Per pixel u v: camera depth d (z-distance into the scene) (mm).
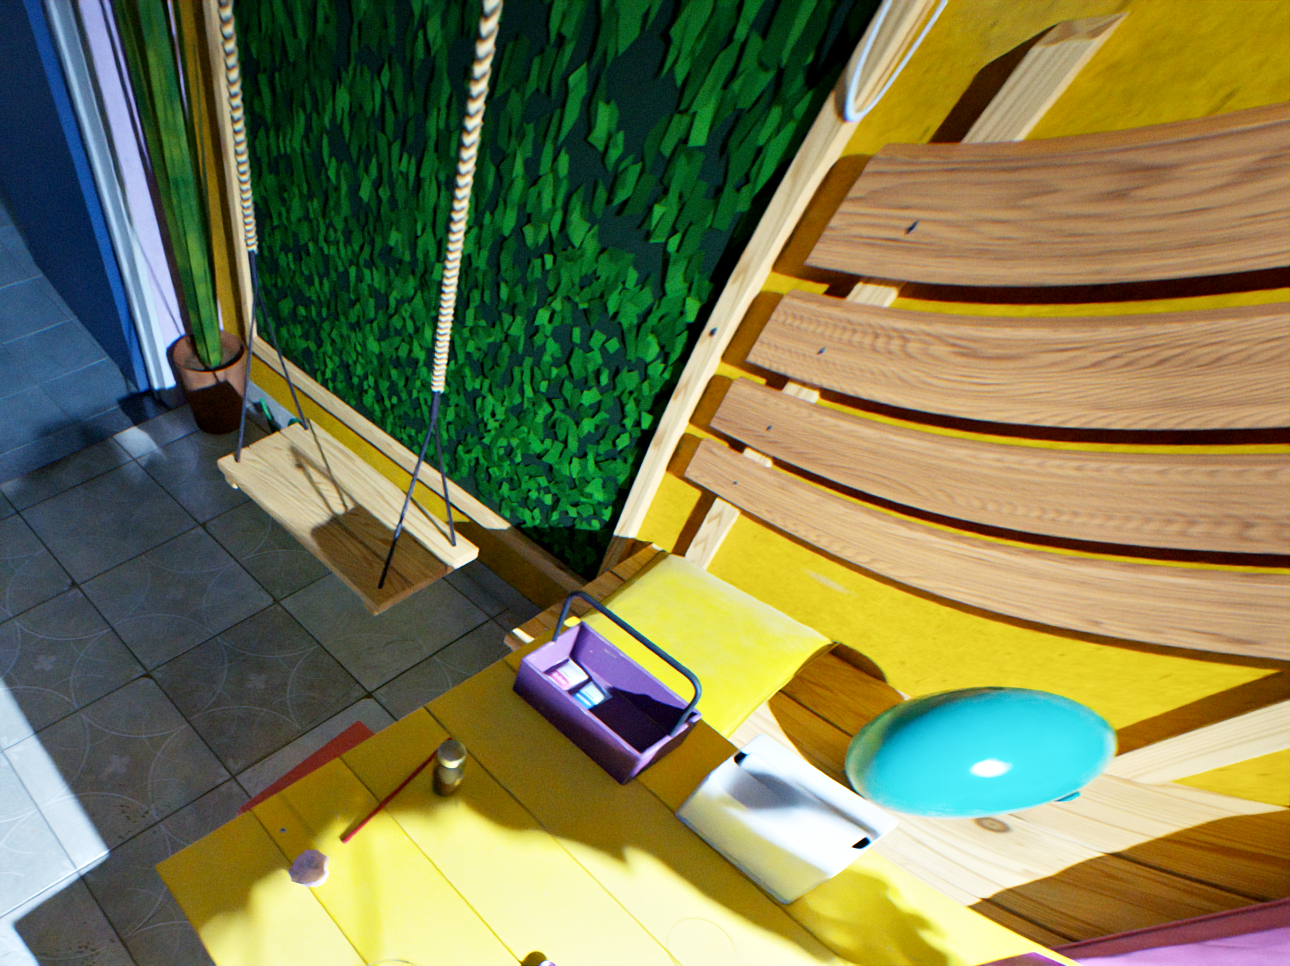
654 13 1189
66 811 1741
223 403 2364
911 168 1031
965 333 1034
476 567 2023
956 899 1086
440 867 795
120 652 1993
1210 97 969
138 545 2209
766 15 1115
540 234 1371
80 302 2706
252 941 762
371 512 1474
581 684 905
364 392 1985
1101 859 1112
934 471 1088
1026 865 1109
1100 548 1079
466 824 820
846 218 1068
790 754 747
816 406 1148
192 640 2001
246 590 2089
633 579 1340
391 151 1578
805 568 1285
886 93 1068
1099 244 977
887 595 1220
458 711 901
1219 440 1016
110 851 1683
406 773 858
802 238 1131
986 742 1006
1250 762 1132
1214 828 1130
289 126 1791
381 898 779
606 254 1292
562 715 854
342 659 1943
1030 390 1023
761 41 1115
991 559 1095
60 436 2504
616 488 1487
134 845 1686
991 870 1107
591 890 773
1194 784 1164
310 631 1999
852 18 1066
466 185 903
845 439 1131
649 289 1263
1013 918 1072
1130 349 986
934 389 1061
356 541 1433
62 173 2272
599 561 1631
